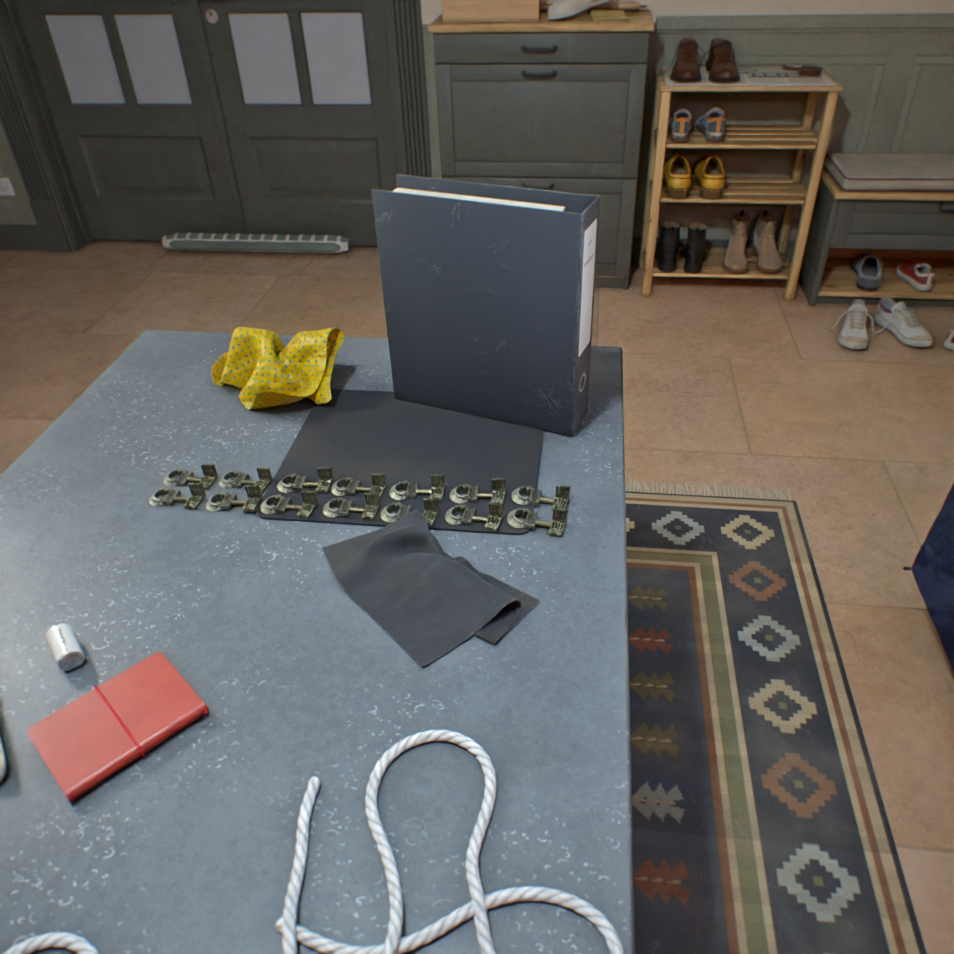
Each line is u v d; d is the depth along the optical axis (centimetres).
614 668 81.7
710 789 154.8
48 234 382.2
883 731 164.8
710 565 204.0
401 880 65.1
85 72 350.9
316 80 341.5
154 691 78.8
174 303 337.9
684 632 186.5
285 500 103.2
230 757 74.5
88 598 91.4
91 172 376.5
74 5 333.6
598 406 121.1
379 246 108.9
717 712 168.8
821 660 179.0
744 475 234.3
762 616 189.8
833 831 147.6
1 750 73.4
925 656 179.9
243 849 67.4
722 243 347.6
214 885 65.1
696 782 156.1
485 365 113.3
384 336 309.5
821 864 142.8
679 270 328.0
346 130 350.6
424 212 103.3
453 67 292.7
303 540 98.4
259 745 75.4
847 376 277.4
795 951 131.5
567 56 286.0
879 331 300.6
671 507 222.6
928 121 311.4
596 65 286.6
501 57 288.8
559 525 99.4
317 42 332.5
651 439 250.0
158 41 339.7
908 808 151.4
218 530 100.3
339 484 106.2
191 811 70.3
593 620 86.9
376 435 115.7
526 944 61.0
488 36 285.2
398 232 106.5
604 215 318.9
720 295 331.4
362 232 377.7
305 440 115.2
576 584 91.3
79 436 118.0
